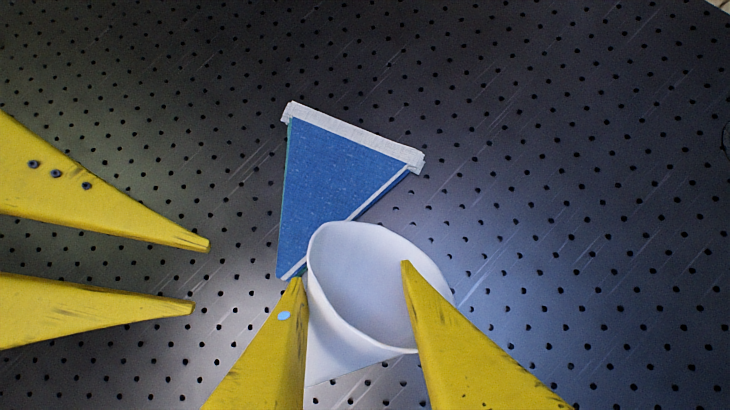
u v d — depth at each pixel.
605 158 0.404
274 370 0.111
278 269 0.397
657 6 0.435
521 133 0.421
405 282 0.142
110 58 0.506
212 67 0.485
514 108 0.428
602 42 0.433
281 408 0.102
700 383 0.350
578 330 0.371
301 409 0.120
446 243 0.404
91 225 0.127
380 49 0.463
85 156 0.477
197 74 0.485
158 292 0.429
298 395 0.119
